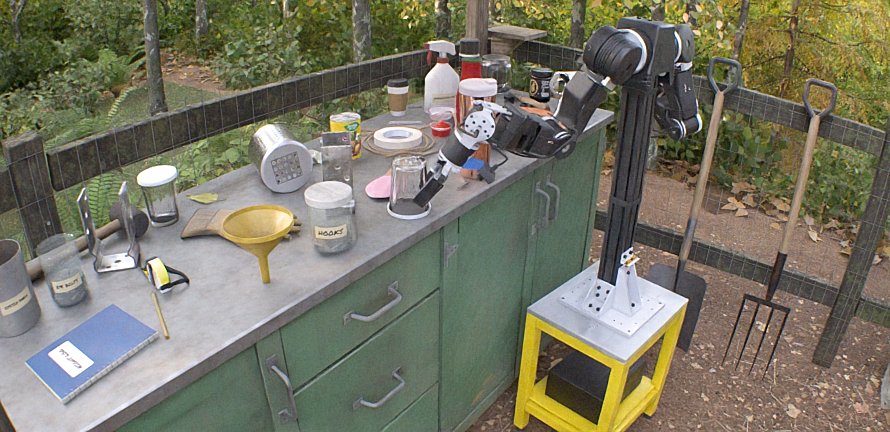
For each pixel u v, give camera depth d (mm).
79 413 660
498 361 1747
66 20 7891
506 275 1614
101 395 698
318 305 1014
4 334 767
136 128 1220
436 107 1757
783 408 1827
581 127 1252
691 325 2115
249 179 1357
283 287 967
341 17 6315
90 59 6485
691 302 2118
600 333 1498
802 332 2222
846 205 3260
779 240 2952
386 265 1148
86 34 5933
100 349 770
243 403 916
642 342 1462
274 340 935
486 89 1278
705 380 1995
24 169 998
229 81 4389
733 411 1842
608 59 1167
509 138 1170
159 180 1082
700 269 2680
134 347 785
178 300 915
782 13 5427
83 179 1134
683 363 2086
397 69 1932
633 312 1553
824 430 1708
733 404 1873
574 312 1580
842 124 1699
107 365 742
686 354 2127
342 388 1138
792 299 2447
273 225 974
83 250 1011
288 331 967
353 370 1153
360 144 1480
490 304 1584
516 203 1539
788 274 2003
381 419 1292
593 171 1956
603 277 1573
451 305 1395
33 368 709
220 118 1417
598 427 1538
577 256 2060
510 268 1622
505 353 1773
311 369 1043
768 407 1844
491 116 1106
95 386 711
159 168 1138
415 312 1284
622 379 1439
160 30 9173
